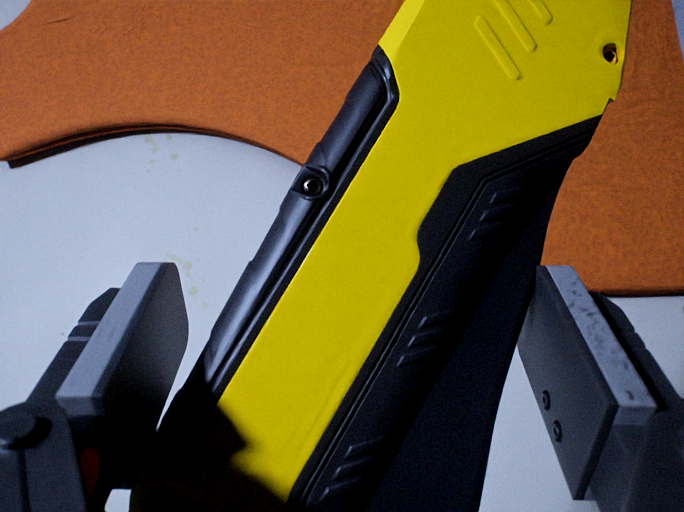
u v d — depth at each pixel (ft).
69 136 0.940
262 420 0.307
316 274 0.318
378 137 0.331
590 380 0.264
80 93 0.945
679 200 0.848
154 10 0.986
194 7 0.984
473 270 0.329
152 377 0.319
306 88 0.930
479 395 0.328
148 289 0.324
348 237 0.322
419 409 0.325
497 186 0.334
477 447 0.325
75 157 0.945
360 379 0.313
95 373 0.266
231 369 0.309
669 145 0.874
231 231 0.897
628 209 0.848
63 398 0.255
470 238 0.328
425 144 0.333
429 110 0.335
